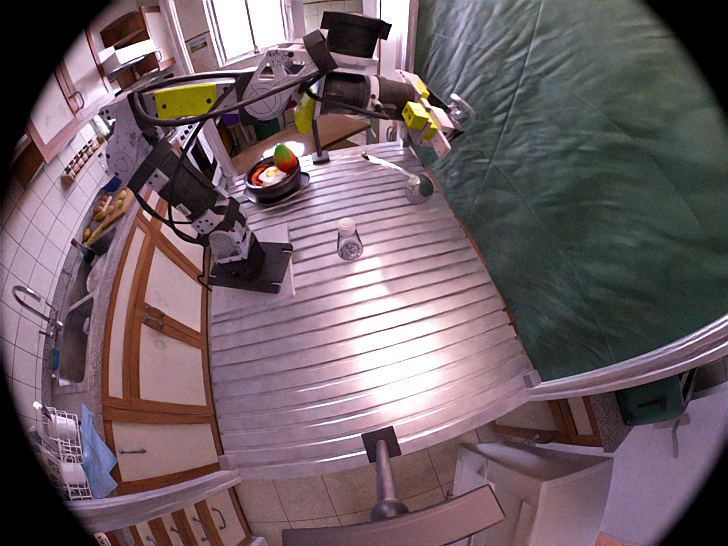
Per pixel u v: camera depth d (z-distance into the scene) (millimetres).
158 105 140
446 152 252
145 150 184
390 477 172
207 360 1223
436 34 366
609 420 334
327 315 478
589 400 415
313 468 333
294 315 476
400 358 438
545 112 240
